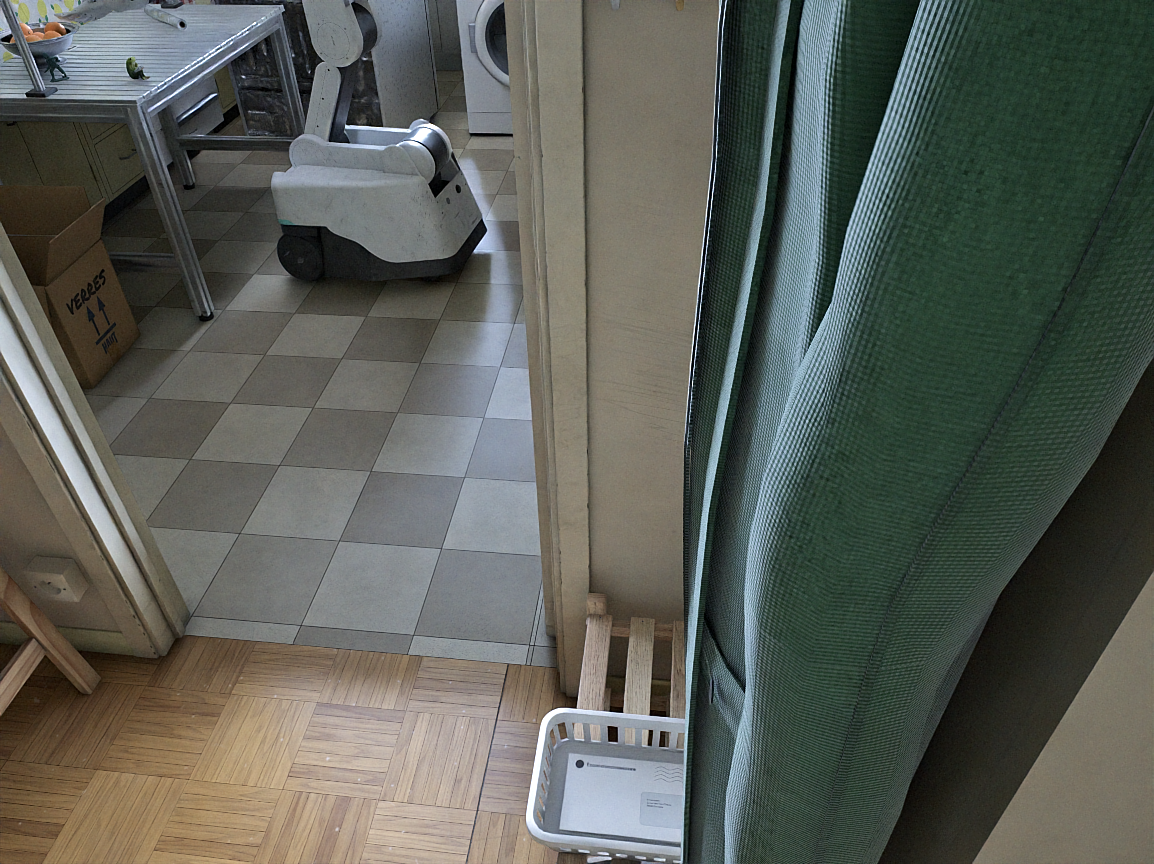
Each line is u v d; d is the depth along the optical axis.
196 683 1.713
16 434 1.380
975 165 0.164
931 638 0.247
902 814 0.535
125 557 1.613
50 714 1.664
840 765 0.281
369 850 1.446
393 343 2.675
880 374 0.196
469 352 2.627
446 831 1.469
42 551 1.590
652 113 0.944
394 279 2.997
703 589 0.432
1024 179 0.160
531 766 1.559
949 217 0.170
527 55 0.919
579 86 0.924
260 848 1.452
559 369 1.168
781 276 0.300
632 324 1.121
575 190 1.000
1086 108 0.152
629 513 1.344
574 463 1.276
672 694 1.294
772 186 0.294
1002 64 0.155
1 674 1.524
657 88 0.926
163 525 2.065
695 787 0.579
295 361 2.608
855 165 0.224
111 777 1.559
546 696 1.673
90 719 1.654
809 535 0.234
